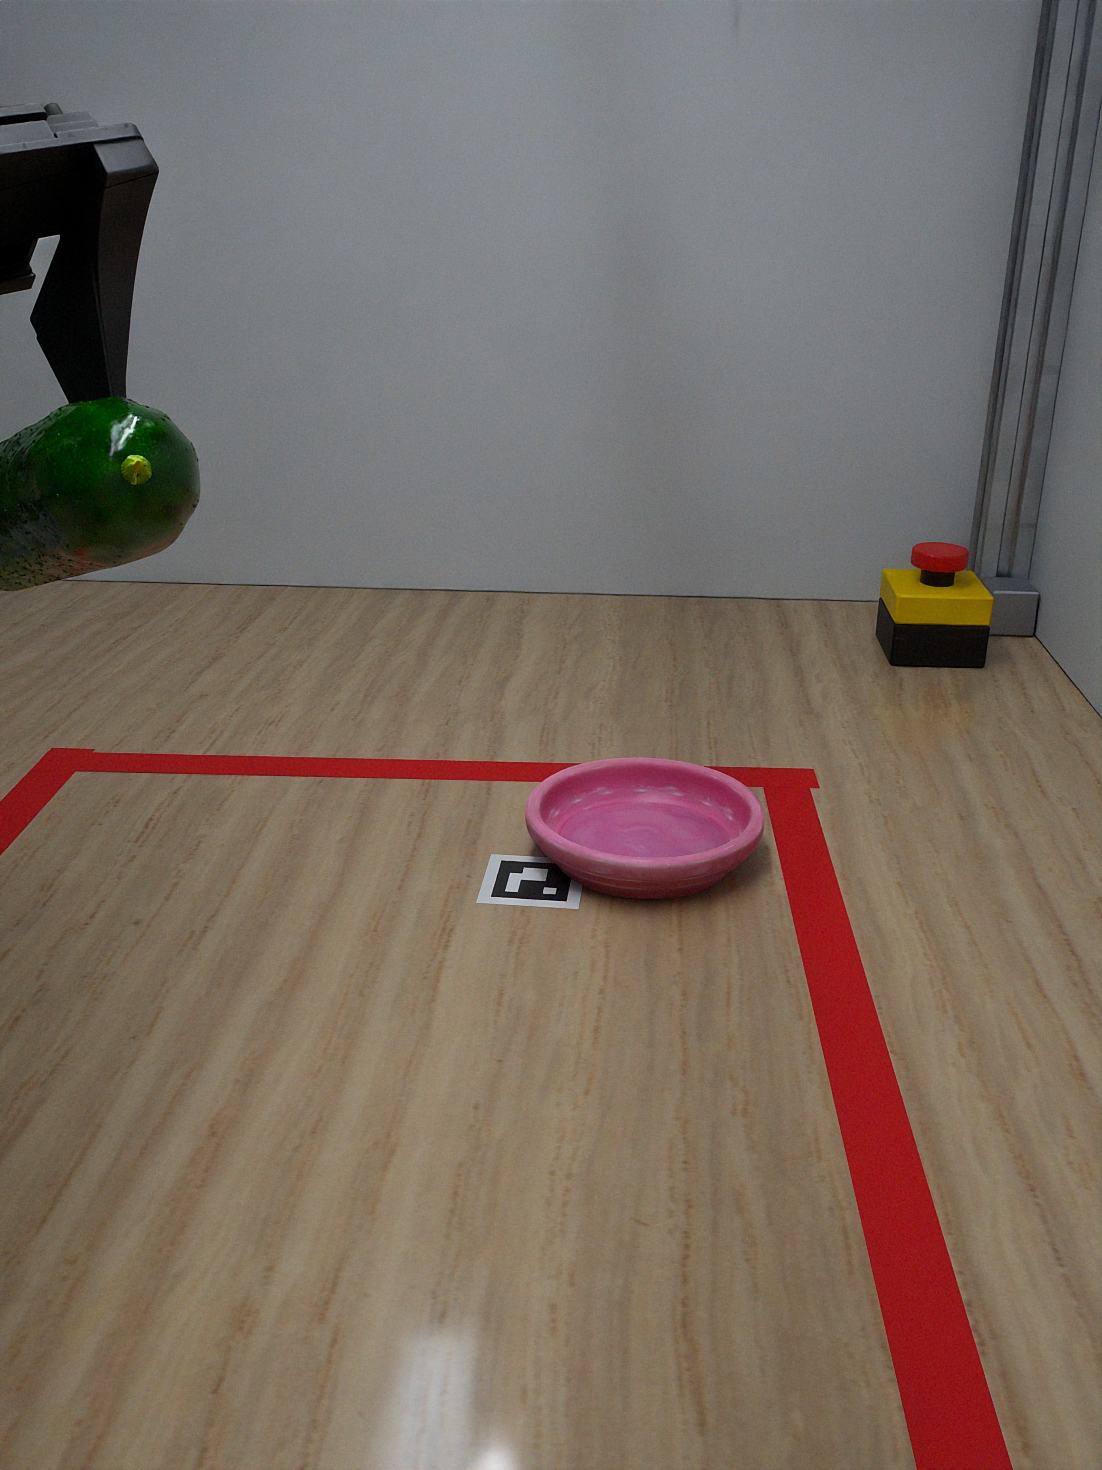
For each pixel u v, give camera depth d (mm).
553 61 984
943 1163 504
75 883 689
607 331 1056
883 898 682
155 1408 404
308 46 990
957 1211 482
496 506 1116
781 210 1014
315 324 1067
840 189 1006
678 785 757
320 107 1005
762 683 955
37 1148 508
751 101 987
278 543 1140
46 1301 441
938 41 964
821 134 992
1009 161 992
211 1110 528
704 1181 495
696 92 986
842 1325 435
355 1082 545
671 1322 435
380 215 1033
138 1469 385
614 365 1066
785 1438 396
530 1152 508
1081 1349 427
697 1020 586
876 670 980
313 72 996
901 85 977
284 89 1002
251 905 671
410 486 1114
